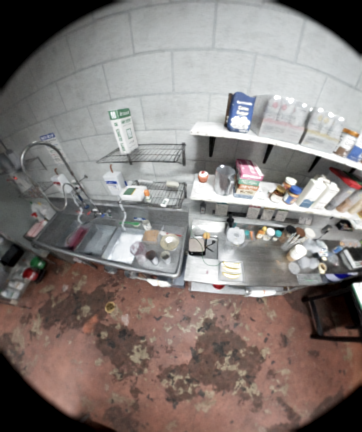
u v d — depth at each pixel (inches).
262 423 24.12
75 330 46.45
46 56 12.02
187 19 10.87
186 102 22.30
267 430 21.73
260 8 8.28
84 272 68.63
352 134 13.36
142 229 52.59
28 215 58.82
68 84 17.78
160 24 11.46
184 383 37.35
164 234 50.99
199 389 35.75
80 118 24.47
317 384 30.75
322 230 47.45
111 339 47.01
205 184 32.01
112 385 33.51
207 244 49.24
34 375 26.48
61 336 42.80
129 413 26.72
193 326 54.35
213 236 49.97
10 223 47.55
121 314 55.67
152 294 64.12
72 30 9.80
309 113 14.50
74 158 34.04
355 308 49.82
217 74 17.73
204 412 29.19
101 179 40.77
